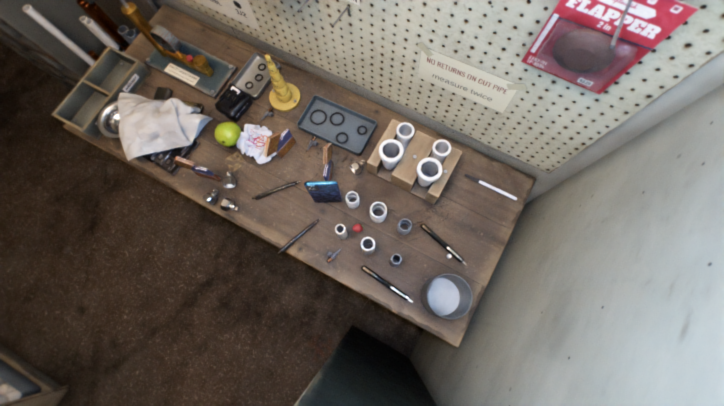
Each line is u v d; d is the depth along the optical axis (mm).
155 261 1872
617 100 590
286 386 1701
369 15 702
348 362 886
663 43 472
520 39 578
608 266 540
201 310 1802
